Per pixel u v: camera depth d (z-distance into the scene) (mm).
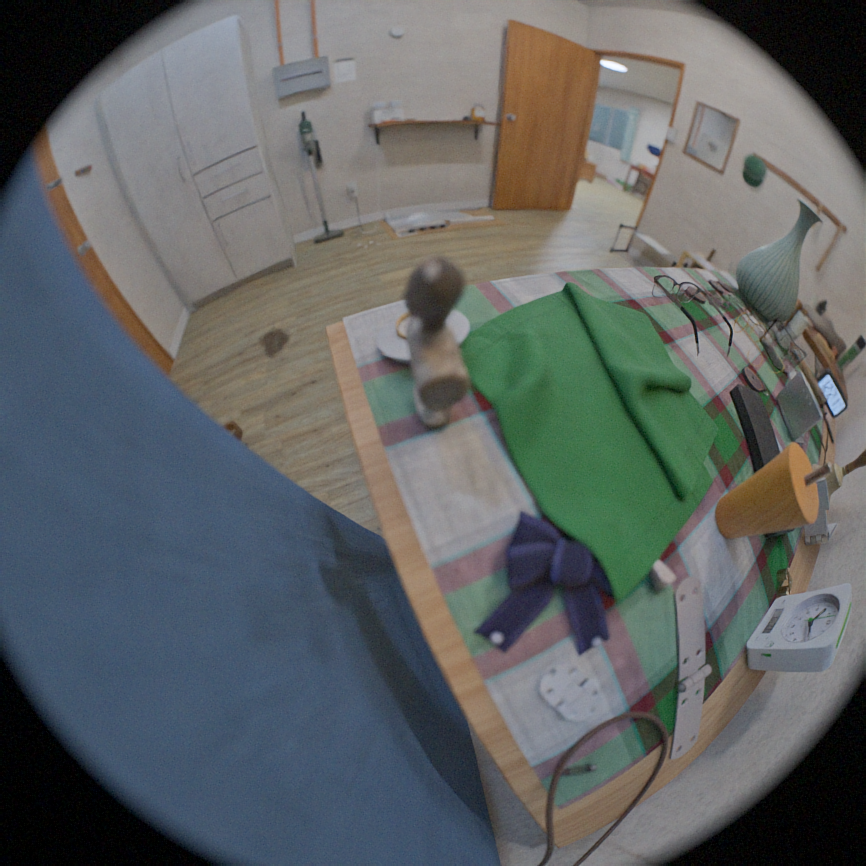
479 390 237
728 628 117
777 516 99
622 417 224
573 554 149
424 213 2103
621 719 98
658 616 140
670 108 1754
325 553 217
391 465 205
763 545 149
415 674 285
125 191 545
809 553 121
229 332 1382
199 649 50
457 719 310
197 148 661
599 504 183
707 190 937
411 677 261
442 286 114
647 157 3159
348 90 983
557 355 258
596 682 121
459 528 183
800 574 114
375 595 310
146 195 670
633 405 217
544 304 298
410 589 163
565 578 143
